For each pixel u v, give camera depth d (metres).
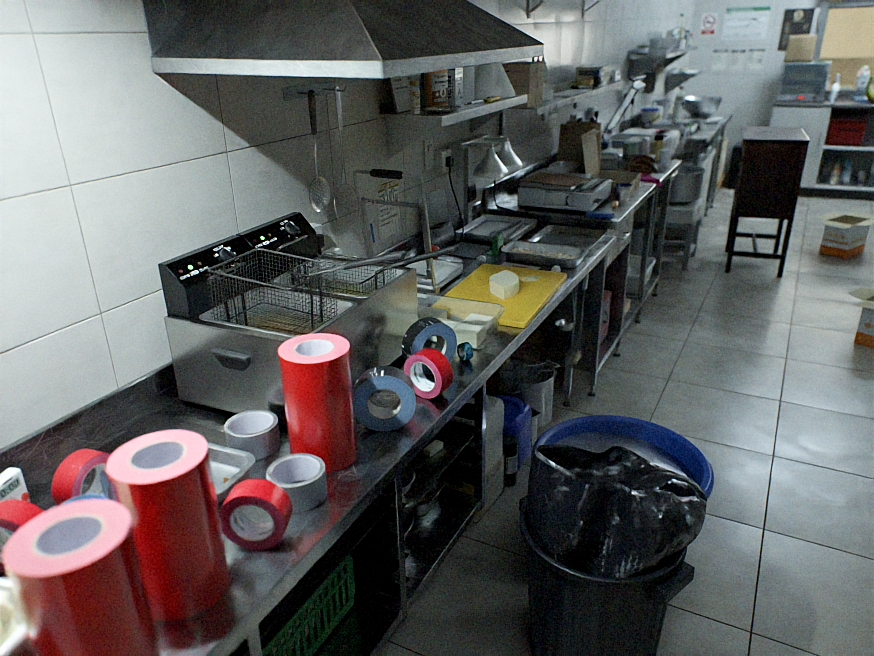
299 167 2.077
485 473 2.575
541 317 2.266
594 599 1.750
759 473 2.866
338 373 1.390
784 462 2.935
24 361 1.418
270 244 1.863
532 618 1.969
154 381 1.695
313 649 1.857
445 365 1.712
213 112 1.747
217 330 1.581
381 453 1.528
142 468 1.102
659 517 1.701
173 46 1.555
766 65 7.391
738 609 2.216
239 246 1.781
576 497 1.725
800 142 4.625
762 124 7.603
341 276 2.020
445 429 2.407
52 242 1.428
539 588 1.878
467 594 2.284
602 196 3.322
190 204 1.729
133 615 0.940
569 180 3.316
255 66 1.438
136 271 1.620
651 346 3.990
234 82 1.793
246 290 1.792
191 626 1.101
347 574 1.953
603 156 4.220
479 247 2.910
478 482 2.437
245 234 1.818
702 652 2.069
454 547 2.488
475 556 2.444
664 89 6.816
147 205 1.617
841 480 2.819
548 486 1.789
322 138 2.153
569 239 2.995
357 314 1.683
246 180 1.888
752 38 7.359
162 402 1.729
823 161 7.457
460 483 2.565
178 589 1.093
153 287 1.671
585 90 3.804
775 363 3.769
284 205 2.045
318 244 2.119
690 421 3.240
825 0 6.950
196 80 1.684
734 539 2.508
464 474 2.460
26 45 1.322
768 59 7.365
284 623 1.517
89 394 1.565
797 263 5.278
